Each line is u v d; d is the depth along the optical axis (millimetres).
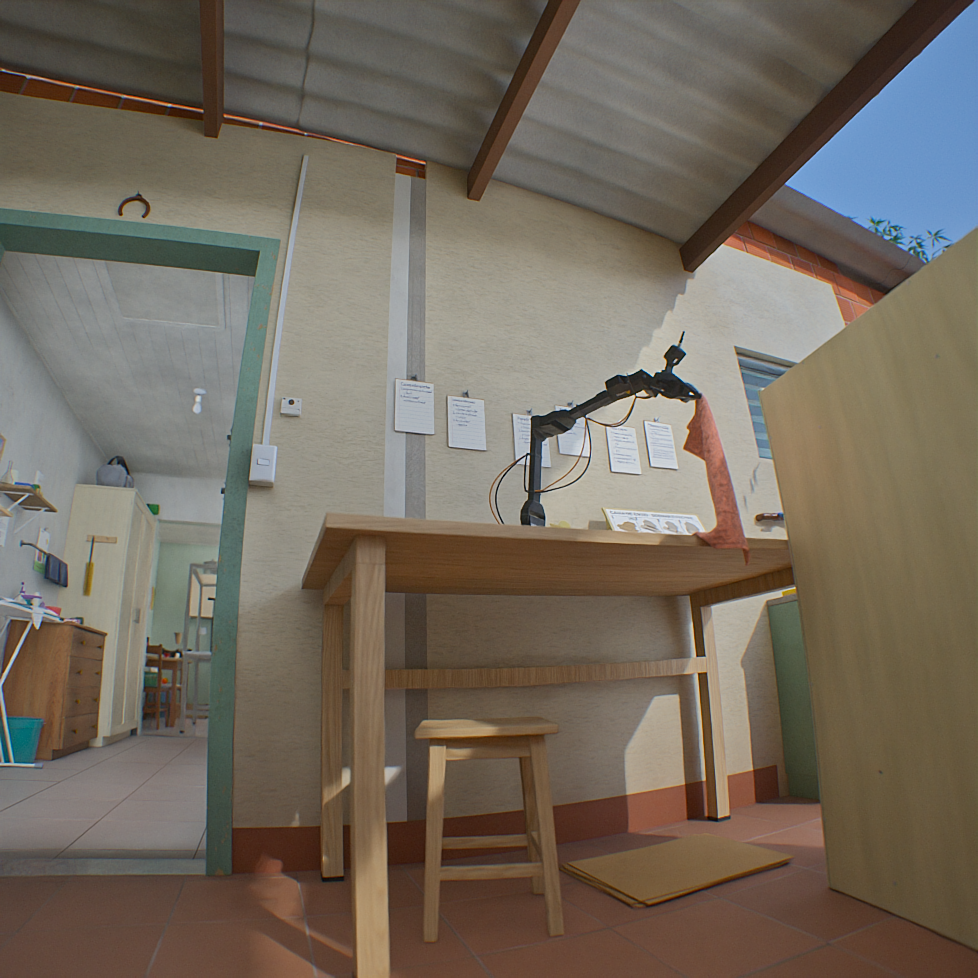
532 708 1824
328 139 2376
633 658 1996
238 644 1611
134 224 1909
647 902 1140
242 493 1744
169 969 866
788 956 850
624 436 2292
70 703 3164
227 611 1620
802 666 2048
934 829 890
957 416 920
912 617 996
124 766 3012
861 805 1055
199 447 4883
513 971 894
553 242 2541
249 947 972
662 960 891
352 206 2252
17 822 1677
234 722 1536
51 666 3118
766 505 2445
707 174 2388
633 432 2314
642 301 2600
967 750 852
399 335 2119
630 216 2666
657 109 2116
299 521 1786
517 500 2052
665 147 2303
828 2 1616
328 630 1607
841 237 3205
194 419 4358
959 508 912
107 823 1782
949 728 890
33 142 1892
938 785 895
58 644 3172
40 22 1777
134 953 911
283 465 1826
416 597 1826
